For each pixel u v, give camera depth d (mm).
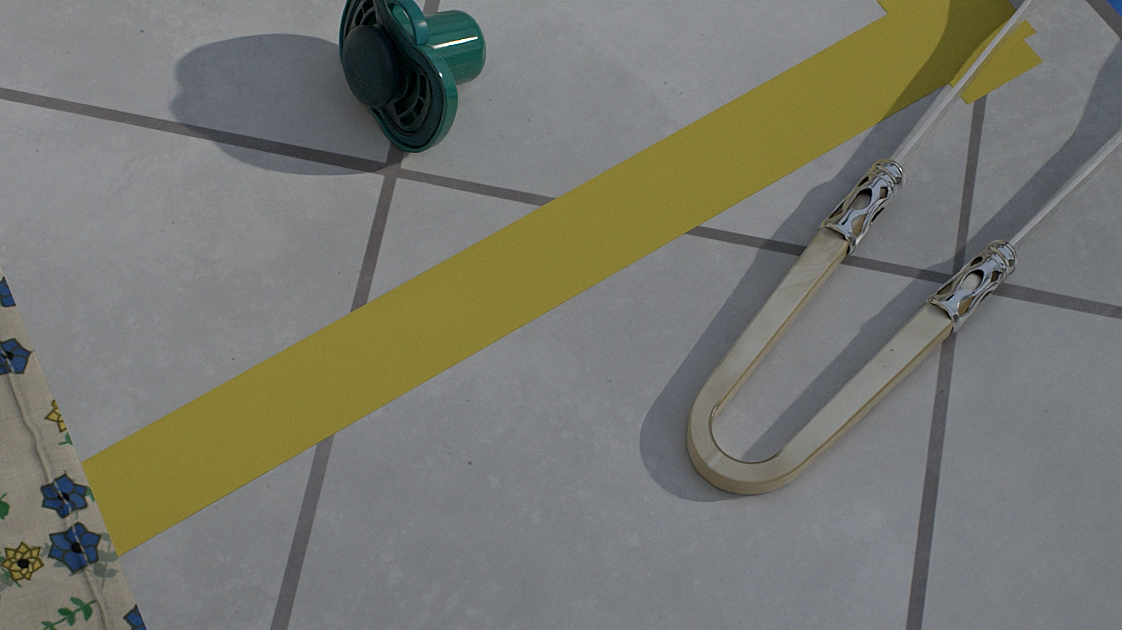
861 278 933
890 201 938
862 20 981
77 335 901
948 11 985
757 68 969
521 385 905
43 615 855
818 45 975
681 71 966
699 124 956
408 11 917
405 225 929
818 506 893
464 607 867
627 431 900
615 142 950
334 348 905
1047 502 899
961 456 905
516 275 923
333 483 883
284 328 908
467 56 939
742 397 909
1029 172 957
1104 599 885
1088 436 912
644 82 962
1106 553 893
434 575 871
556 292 921
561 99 957
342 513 879
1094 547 893
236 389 896
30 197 923
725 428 903
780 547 885
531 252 927
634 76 963
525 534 880
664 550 881
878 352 909
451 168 940
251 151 938
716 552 882
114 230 920
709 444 890
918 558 887
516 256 926
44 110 939
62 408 888
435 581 871
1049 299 934
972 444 907
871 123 961
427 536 877
